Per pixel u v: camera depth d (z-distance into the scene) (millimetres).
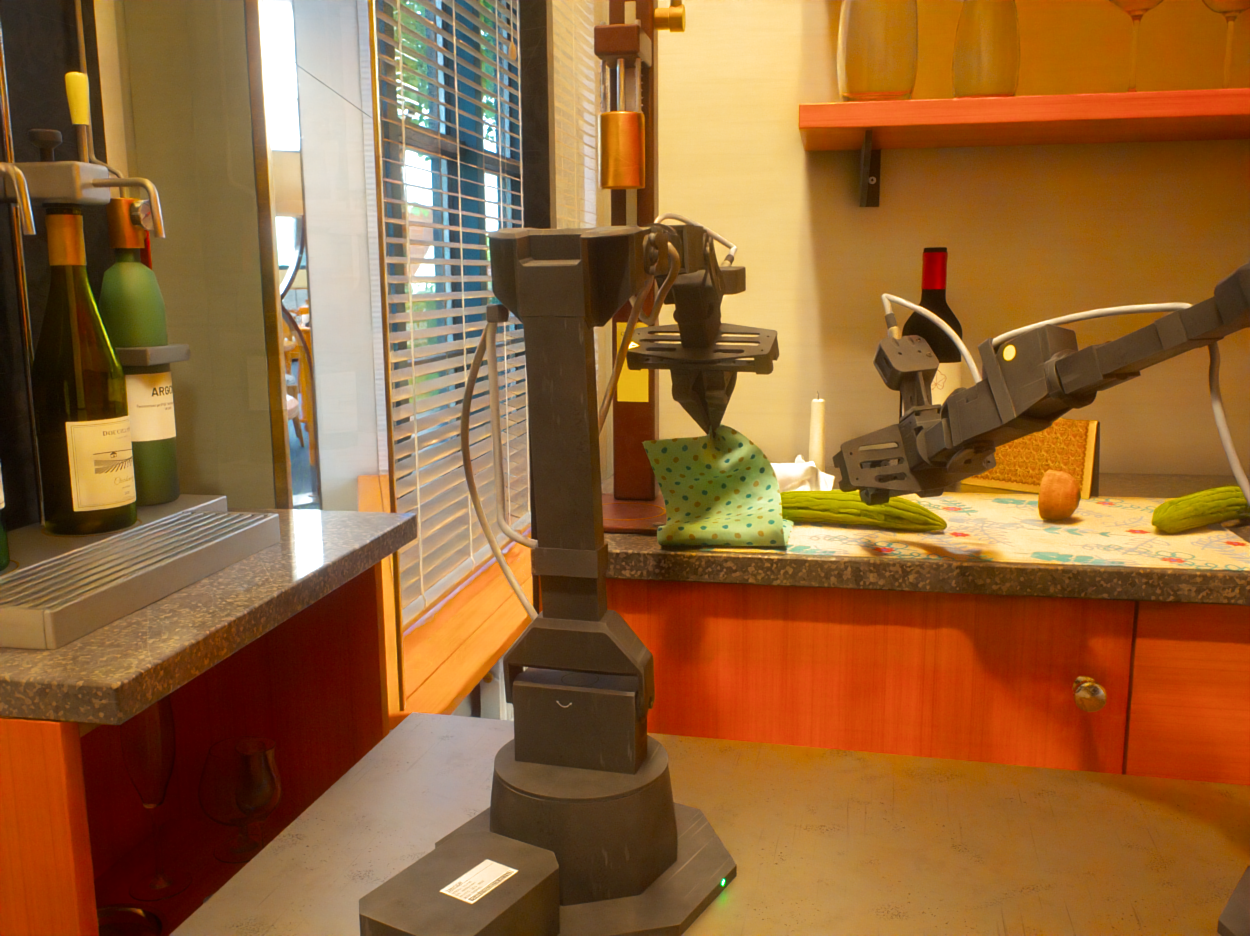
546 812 724
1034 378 848
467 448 865
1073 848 812
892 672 1086
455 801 892
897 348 1019
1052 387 831
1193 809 870
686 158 1529
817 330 1536
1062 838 827
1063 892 755
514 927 653
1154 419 1476
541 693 762
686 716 1133
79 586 870
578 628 740
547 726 765
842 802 886
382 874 784
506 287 711
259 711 1331
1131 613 1035
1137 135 1349
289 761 1335
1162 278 1444
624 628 753
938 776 930
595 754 759
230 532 1047
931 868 786
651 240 724
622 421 1275
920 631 1074
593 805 722
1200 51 1392
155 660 785
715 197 1530
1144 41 1401
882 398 1535
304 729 1324
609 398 835
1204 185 1417
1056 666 1056
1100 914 728
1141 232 1440
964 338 1502
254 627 914
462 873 683
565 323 686
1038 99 1215
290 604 975
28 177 999
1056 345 848
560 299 682
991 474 1393
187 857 1283
